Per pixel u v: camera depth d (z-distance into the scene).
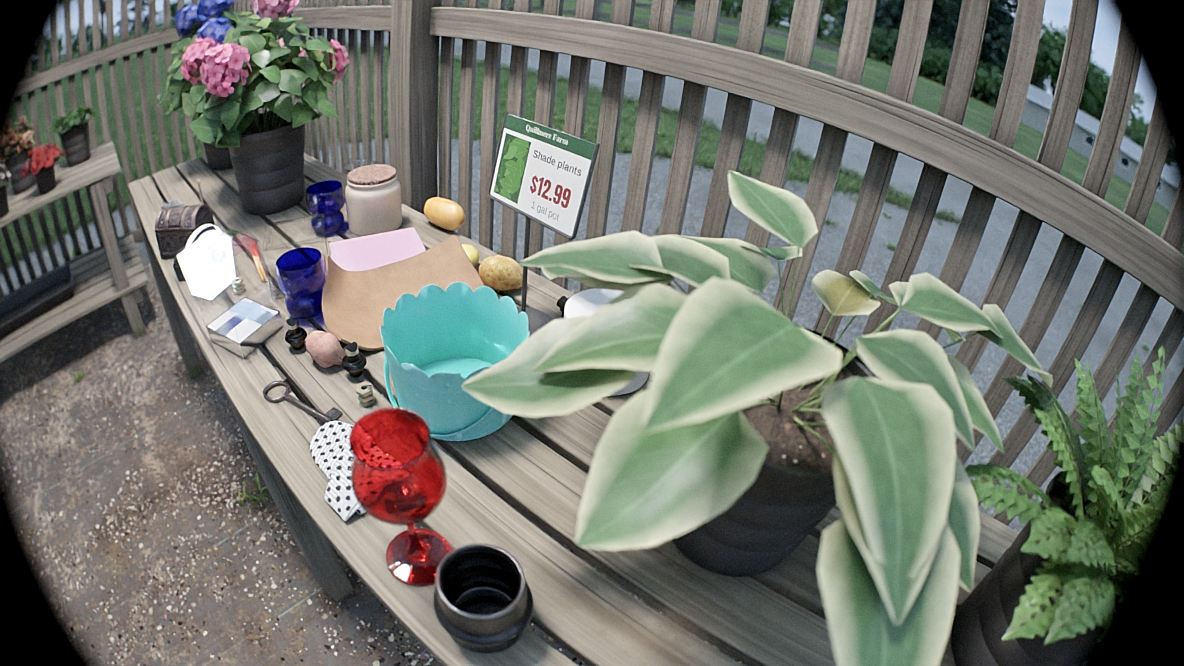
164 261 0.930
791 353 0.341
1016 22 0.462
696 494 0.342
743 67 0.732
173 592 0.980
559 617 0.482
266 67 0.977
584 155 0.679
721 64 0.752
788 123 0.757
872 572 0.276
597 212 1.072
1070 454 0.334
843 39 0.644
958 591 0.496
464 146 1.248
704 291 0.370
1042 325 0.590
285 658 0.943
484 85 1.127
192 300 0.832
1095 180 0.465
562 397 0.414
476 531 0.558
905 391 0.330
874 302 0.522
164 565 1.034
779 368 0.317
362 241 0.994
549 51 0.982
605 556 0.549
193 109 0.999
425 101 1.213
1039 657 0.298
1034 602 0.237
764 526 0.457
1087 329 0.536
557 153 0.708
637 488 0.359
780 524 0.451
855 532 0.269
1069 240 0.523
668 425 0.286
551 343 0.462
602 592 0.511
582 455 0.670
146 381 1.579
